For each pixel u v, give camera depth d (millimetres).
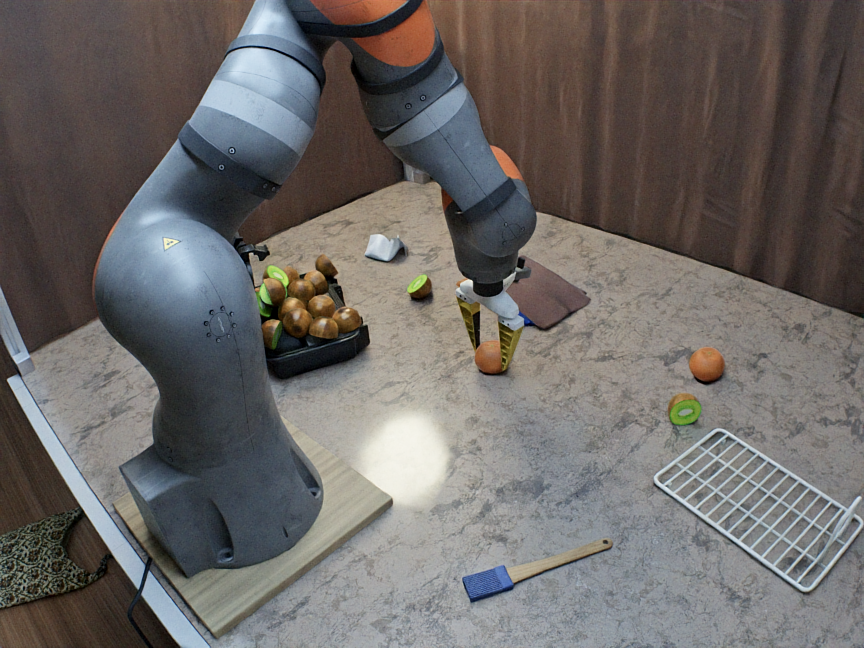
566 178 1655
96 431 1084
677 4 1230
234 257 683
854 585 713
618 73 1407
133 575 822
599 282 1413
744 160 1294
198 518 783
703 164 1360
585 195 1629
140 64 1293
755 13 1124
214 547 809
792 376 1088
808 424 980
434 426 1056
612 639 708
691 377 1113
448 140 823
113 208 1375
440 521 887
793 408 1017
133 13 1234
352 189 1910
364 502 903
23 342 1302
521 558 823
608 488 914
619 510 877
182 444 732
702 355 1083
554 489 922
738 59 1195
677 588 757
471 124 833
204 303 635
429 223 1732
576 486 923
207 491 770
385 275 1501
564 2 1416
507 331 1070
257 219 1675
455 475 960
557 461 969
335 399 1131
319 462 976
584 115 1521
